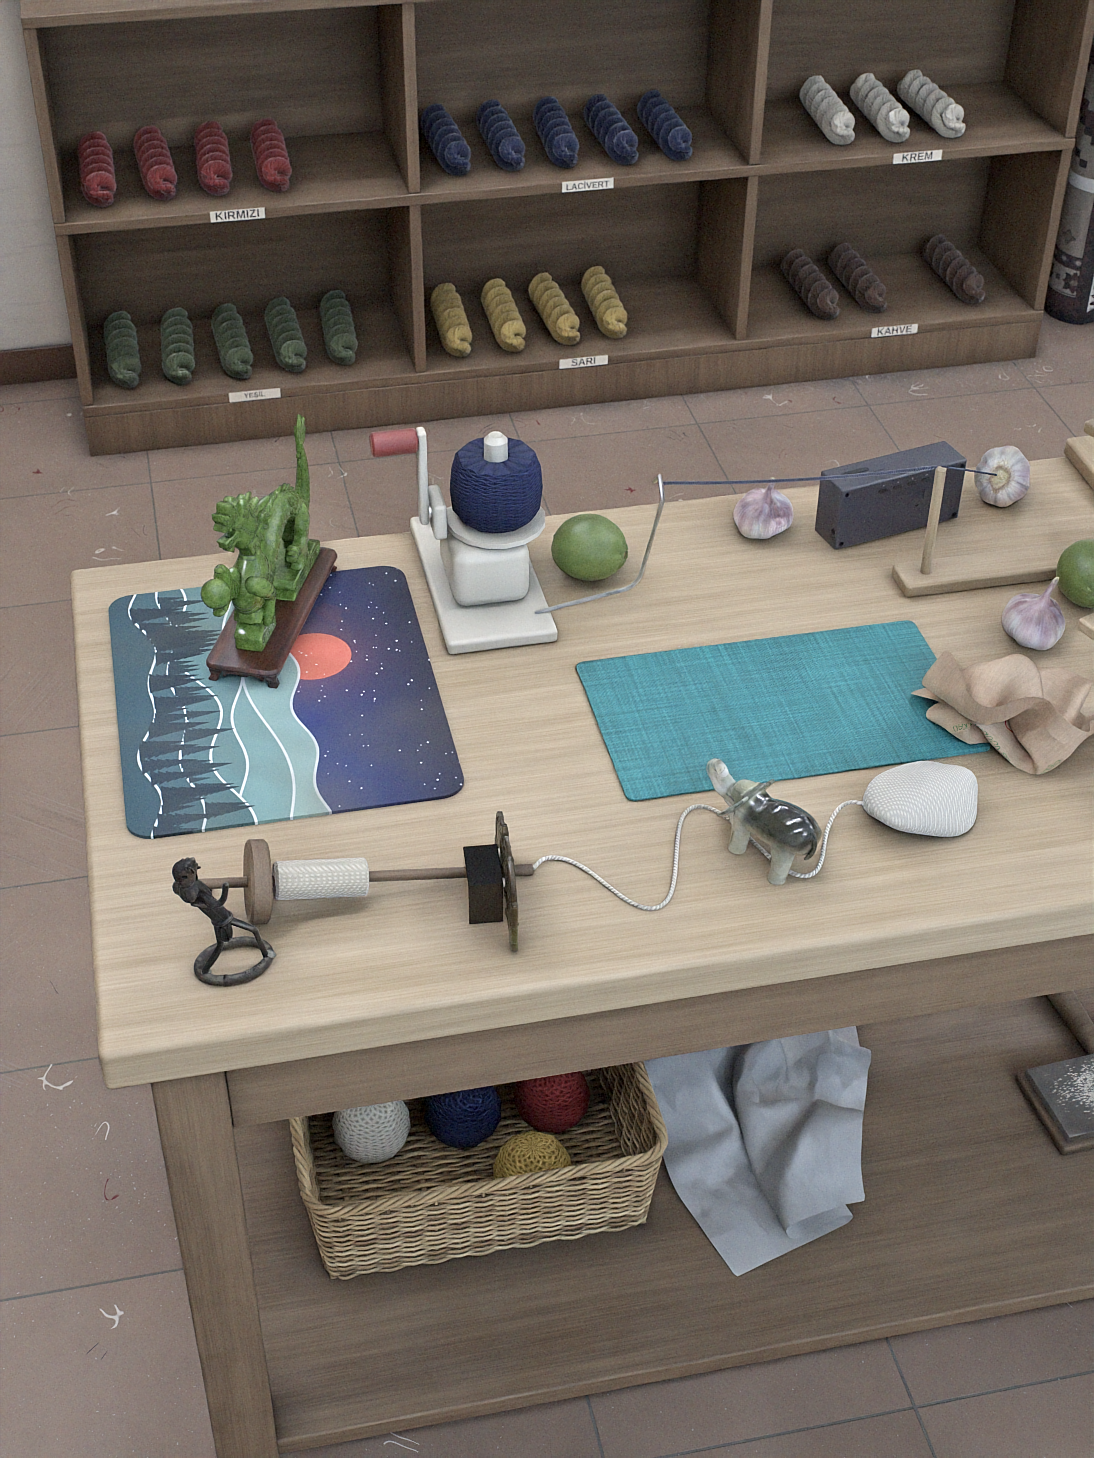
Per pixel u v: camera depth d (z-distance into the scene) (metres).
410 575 1.851
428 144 3.494
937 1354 2.094
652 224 3.777
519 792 1.609
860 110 3.628
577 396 3.641
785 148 3.489
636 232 3.780
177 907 1.503
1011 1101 2.107
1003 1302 1.912
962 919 1.499
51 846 2.707
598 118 3.466
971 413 3.641
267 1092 1.509
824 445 3.549
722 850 1.556
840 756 1.643
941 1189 2.016
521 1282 1.926
